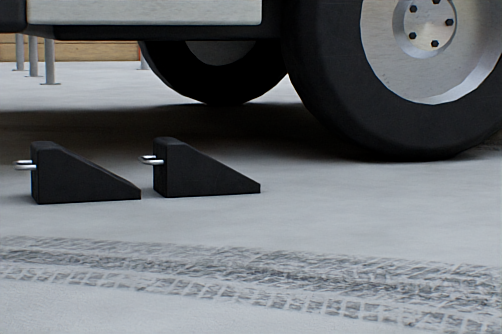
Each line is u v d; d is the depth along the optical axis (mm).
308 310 1345
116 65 7702
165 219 1937
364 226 1878
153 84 5651
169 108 4219
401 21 2648
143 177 2434
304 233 1816
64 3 2333
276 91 5171
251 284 1473
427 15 2675
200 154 2168
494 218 1959
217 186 2187
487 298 1408
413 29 2662
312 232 1825
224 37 2643
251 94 4350
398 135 2642
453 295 1422
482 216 1978
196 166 2168
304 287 1458
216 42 4434
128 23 2385
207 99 4310
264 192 2233
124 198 2131
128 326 1275
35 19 2319
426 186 2319
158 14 2399
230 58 4454
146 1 2387
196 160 2167
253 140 3156
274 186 2312
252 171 2532
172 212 2005
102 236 1789
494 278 1515
